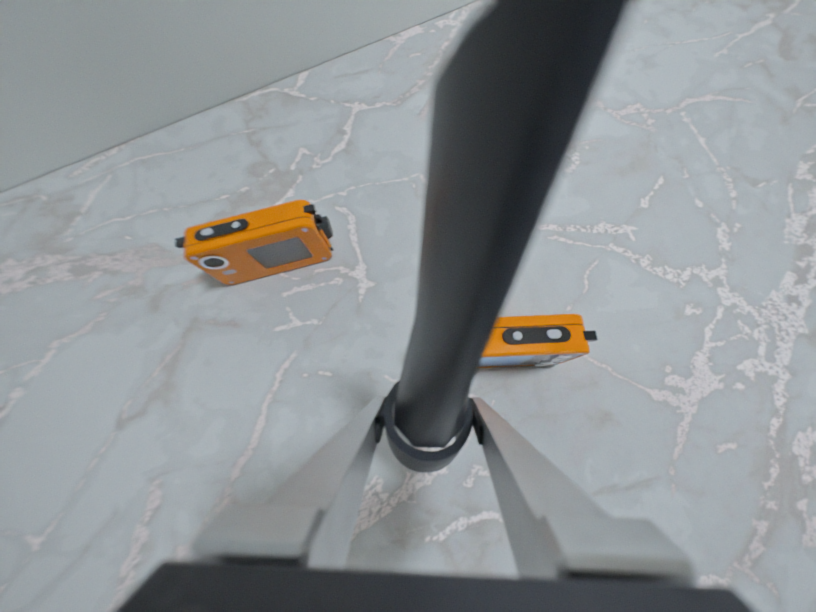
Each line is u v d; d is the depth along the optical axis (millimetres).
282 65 352
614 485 209
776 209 269
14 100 280
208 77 331
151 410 246
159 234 302
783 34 337
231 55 324
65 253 302
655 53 340
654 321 244
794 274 249
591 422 223
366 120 334
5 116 286
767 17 347
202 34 300
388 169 311
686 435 217
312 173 315
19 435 246
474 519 208
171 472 230
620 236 270
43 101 289
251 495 222
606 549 54
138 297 281
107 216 314
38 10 245
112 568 212
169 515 221
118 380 256
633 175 290
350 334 256
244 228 226
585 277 260
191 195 316
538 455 96
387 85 350
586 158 300
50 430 246
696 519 200
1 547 221
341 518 81
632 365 234
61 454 239
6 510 229
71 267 296
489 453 116
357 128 331
